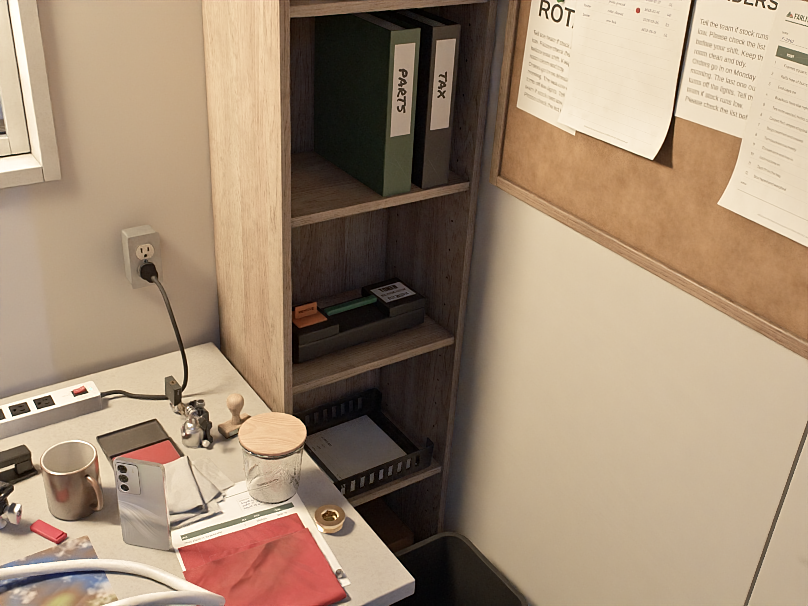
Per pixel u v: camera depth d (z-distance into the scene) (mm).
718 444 1379
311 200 1589
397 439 2122
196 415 1544
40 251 1607
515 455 1842
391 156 1590
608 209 1433
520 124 1563
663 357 1432
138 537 1357
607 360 1544
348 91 1634
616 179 1404
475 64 1616
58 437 1579
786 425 1266
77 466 1450
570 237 1548
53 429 1597
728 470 1375
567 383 1648
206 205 1754
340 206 1573
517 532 1903
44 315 1666
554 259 1597
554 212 1530
